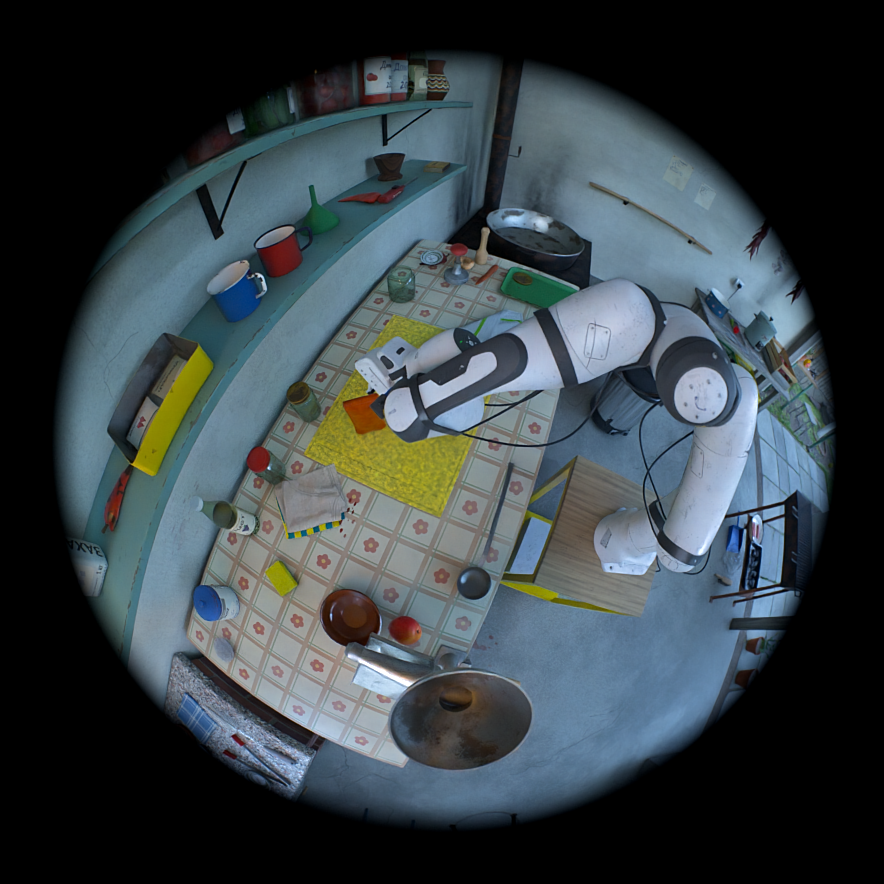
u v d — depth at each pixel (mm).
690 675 1079
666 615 1303
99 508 265
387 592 687
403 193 634
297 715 505
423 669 443
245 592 645
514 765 924
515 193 1706
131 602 222
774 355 1295
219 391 379
